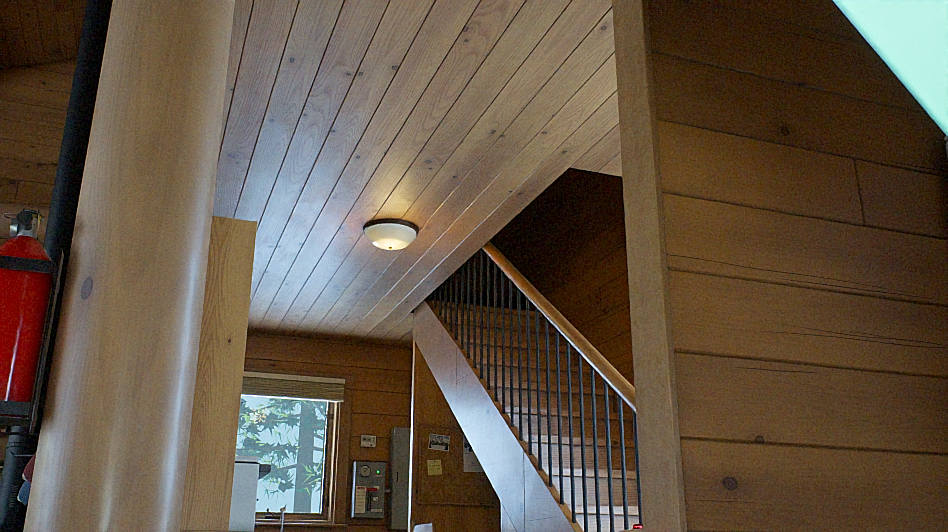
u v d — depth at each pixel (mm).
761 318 1983
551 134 3757
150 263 1479
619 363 5376
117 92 1586
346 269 5449
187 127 1586
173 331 1481
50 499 1347
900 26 149
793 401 1941
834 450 1938
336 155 3953
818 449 1923
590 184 6050
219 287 3396
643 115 2066
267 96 3462
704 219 2014
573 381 5531
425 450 6017
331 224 4741
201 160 1603
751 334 1958
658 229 1945
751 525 1803
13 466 4050
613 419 4956
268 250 5129
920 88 153
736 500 1809
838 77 2329
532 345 5761
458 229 4805
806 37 2334
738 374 1911
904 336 2121
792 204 2125
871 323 2096
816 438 1932
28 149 7820
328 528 6634
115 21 1663
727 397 1882
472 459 6115
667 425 1813
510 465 4371
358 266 5394
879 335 2093
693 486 1783
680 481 1764
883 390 2044
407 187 4281
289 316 6460
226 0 1735
